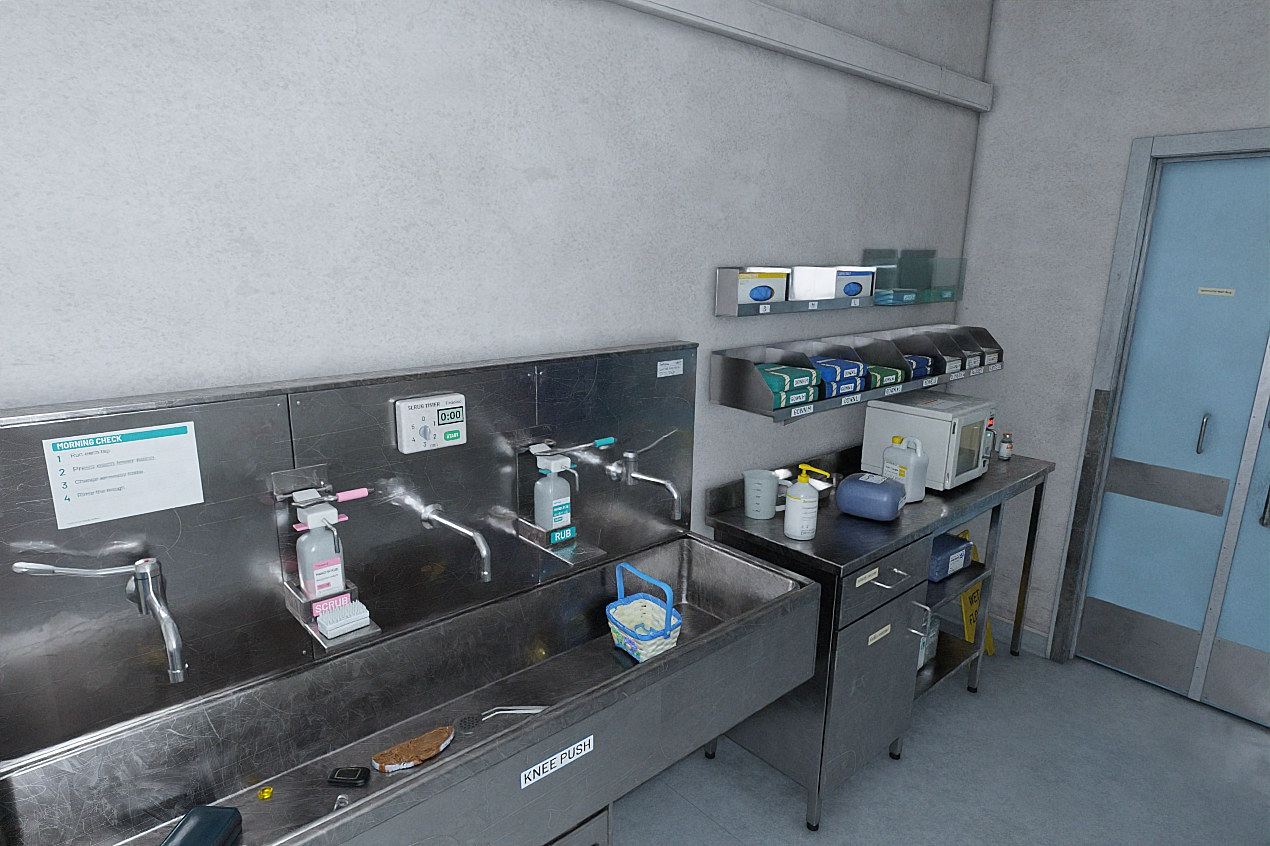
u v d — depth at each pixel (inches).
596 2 69.44
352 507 59.55
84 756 49.32
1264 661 108.56
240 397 52.26
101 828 50.85
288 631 57.97
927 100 111.47
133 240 49.07
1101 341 114.32
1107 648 124.31
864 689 88.77
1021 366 124.15
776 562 87.15
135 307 49.86
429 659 66.13
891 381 101.09
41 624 47.11
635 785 61.24
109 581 49.17
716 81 81.67
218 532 53.14
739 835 88.21
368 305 60.45
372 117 57.83
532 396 69.32
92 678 49.59
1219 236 105.24
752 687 70.32
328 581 54.80
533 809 53.81
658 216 79.75
